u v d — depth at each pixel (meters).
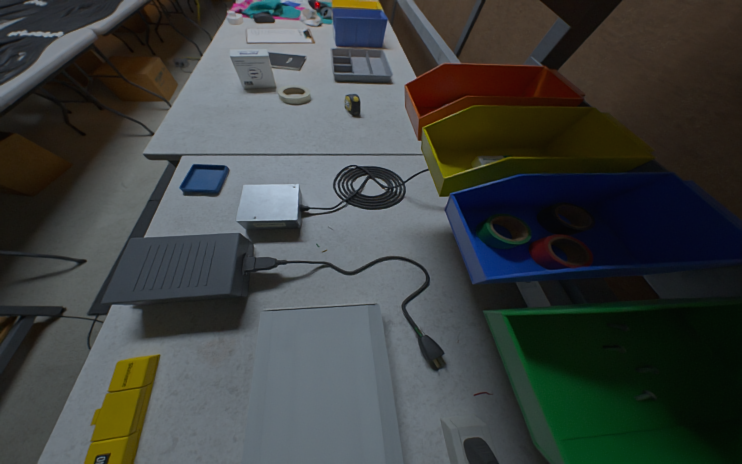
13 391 0.940
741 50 0.250
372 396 0.304
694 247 0.188
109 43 2.700
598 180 0.201
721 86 0.264
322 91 0.853
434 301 0.408
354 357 0.335
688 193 0.190
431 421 0.316
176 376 0.327
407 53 1.254
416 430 0.310
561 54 0.333
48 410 0.914
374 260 0.439
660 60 0.310
